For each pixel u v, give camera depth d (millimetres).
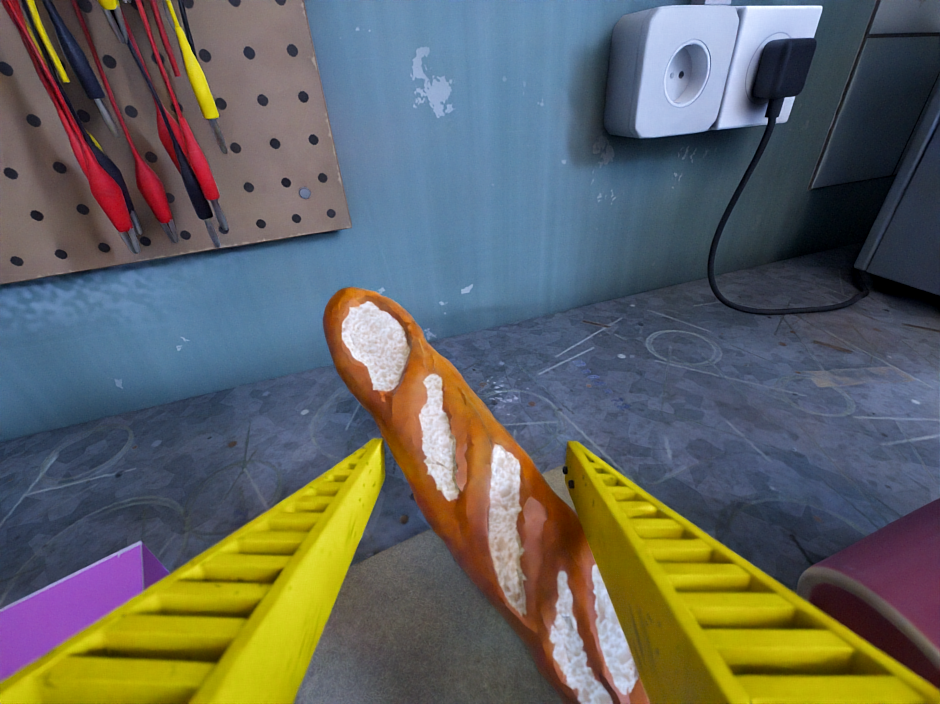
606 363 361
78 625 125
